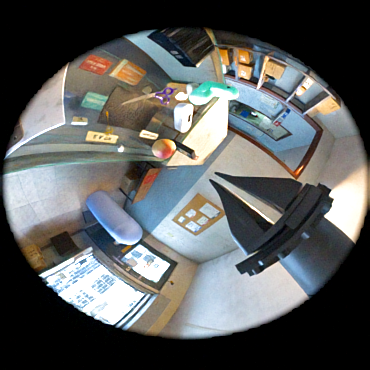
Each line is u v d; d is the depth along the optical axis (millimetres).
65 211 827
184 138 483
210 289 924
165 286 1147
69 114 172
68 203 846
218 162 1388
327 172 638
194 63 96
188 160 801
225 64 565
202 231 1707
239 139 1211
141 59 144
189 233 1838
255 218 53
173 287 1178
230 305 397
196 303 682
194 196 1605
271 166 1135
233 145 1261
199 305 608
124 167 1508
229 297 559
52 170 483
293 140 1733
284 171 1071
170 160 549
